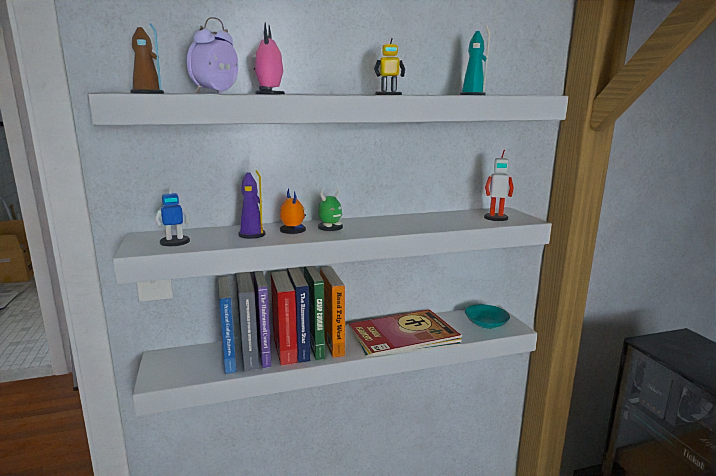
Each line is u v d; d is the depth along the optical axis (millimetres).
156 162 985
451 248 1044
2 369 2844
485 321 1225
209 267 904
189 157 1000
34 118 893
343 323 1048
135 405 939
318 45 1011
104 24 894
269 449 1257
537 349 1382
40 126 898
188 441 1184
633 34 1218
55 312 2684
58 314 2705
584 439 1595
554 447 1426
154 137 971
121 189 980
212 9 937
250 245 927
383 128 1101
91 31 891
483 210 1215
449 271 1261
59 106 898
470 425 1434
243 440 1227
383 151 1117
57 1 864
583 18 1124
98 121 785
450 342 1116
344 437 1315
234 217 1061
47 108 893
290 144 1051
